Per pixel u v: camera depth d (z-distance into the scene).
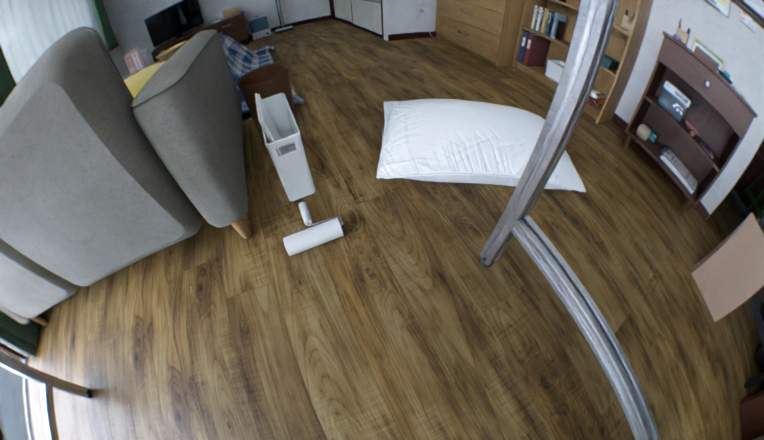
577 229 0.701
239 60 1.597
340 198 0.824
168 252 0.728
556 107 0.293
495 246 0.574
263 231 0.762
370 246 0.714
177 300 0.623
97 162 0.285
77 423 0.280
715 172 0.443
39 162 0.184
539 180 0.383
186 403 0.445
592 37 0.183
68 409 0.296
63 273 0.378
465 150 0.730
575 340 0.498
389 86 1.304
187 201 0.525
